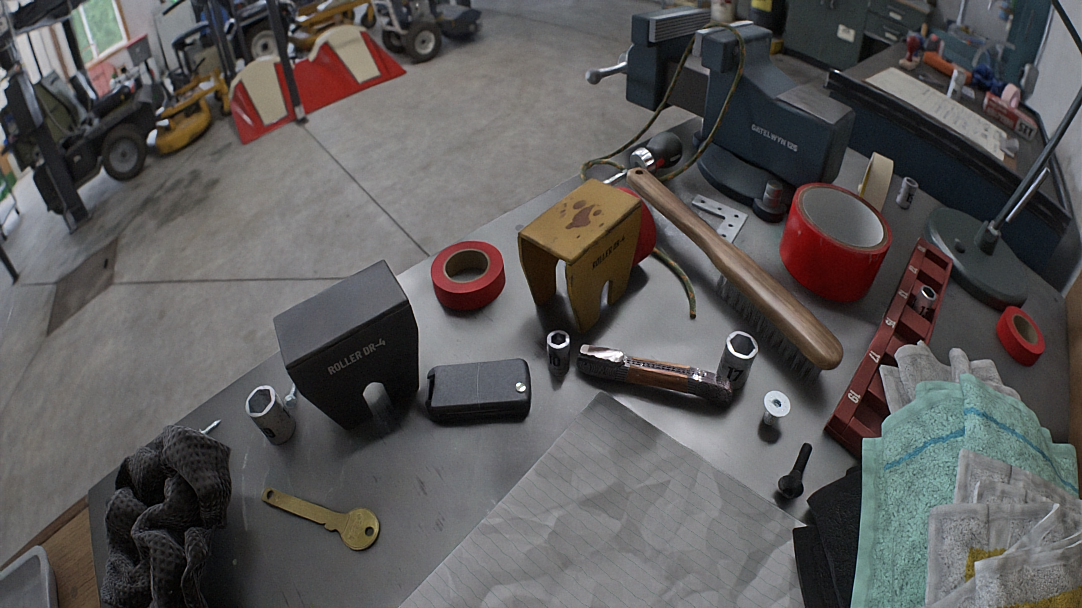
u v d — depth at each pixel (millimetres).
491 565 255
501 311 392
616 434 311
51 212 2873
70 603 196
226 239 2096
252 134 2950
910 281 369
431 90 3161
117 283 1945
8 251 2537
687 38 534
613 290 381
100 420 1341
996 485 158
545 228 331
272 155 2707
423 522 274
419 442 313
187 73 4018
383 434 317
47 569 192
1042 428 200
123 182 2903
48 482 1115
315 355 267
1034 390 290
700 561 249
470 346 369
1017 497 149
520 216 481
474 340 373
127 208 2546
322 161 2549
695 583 240
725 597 232
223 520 245
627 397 331
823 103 424
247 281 1854
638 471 292
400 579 249
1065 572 105
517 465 299
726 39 426
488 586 246
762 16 3737
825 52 3378
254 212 2242
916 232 453
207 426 319
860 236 409
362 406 314
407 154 2497
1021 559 122
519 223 473
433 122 2764
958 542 151
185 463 234
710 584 238
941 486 192
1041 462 161
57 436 1266
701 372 313
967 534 151
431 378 335
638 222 363
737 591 234
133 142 2751
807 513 261
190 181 2644
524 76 3230
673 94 545
